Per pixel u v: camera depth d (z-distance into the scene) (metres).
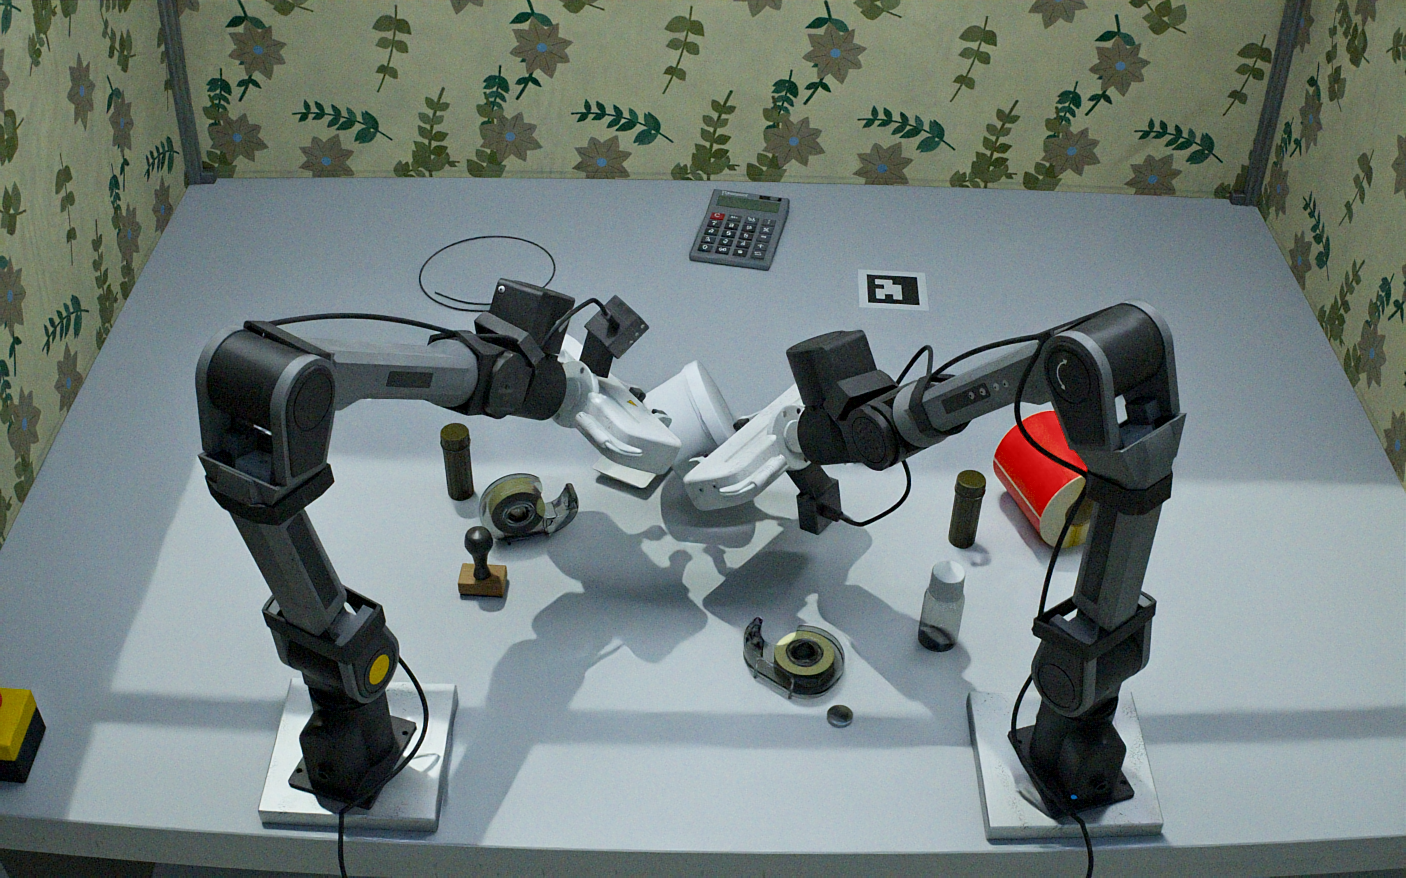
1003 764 1.306
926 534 1.564
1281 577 1.522
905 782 1.312
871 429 1.305
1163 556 1.545
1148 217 2.084
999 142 2.084
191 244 1.967
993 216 2.069
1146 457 1.076
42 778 1.272
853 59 2.006
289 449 1.014
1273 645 1.446
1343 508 1.609
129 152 1.850
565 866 1.263
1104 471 1.099
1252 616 1.478
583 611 1.465
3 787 1.260
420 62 2.003
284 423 1.001
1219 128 2.065
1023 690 1.266
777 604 1.480
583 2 1.953
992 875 1.293
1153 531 1.137
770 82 2.027
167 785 1.276
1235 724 1.366
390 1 1.946
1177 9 1.954
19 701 1.272
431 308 1.860
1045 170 2.111
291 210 2.038
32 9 1.523
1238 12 1.954
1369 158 1.733
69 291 1.676
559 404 1.367
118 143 1.810
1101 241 2.028
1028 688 1.400
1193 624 1.468
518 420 1.692
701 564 1.521
